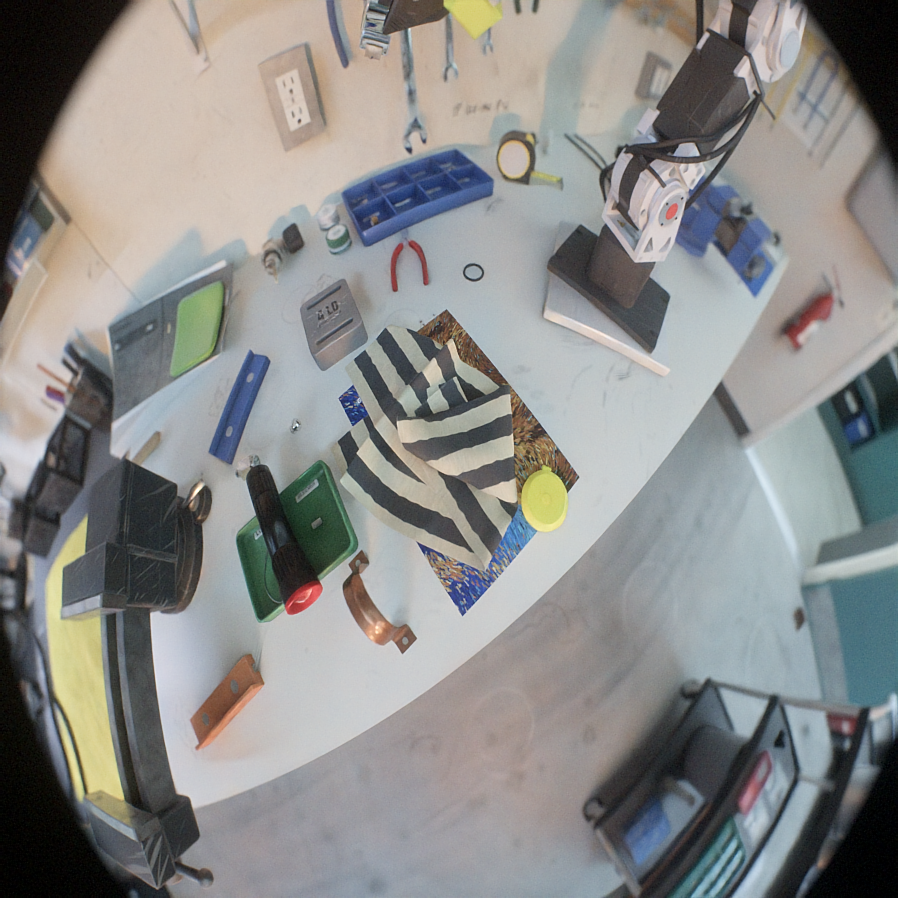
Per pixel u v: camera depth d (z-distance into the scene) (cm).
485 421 27.1
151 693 12.8
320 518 24.8
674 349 33.3
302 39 20.2
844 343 55.4
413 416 25.6
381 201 39.3
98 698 13.8
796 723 73.3
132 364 26.5
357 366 30.6
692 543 113.5
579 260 34.2
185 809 10.2
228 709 17.7
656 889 32.2
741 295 40.1
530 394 30.0
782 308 82.7
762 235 27.5
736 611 101.2
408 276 35.4
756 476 125.0
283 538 20.4
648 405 30.2
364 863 68.3
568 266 33.6
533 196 43.3
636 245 26.4
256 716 18.8
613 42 37.5
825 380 70.0
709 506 119.3
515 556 24.7
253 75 19.8
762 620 98.0
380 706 20.4
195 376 30.3
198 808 62.6
